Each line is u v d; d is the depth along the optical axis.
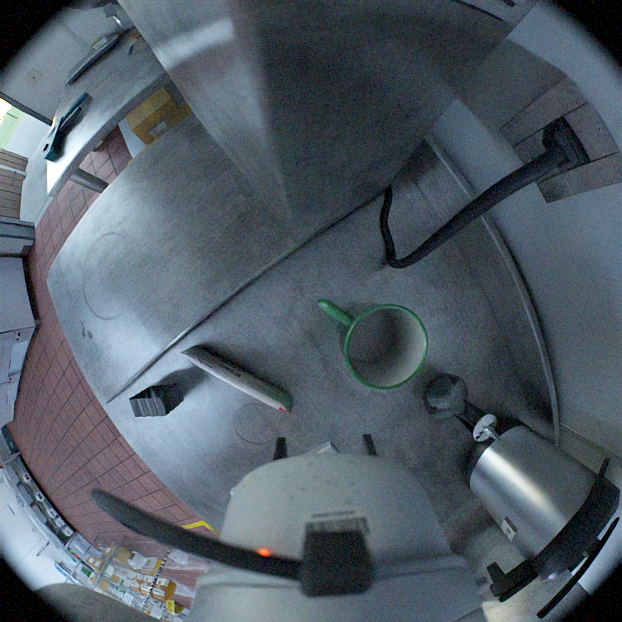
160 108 0.695
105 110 0.296
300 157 0.101
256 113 0.063
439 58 0.059
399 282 0.317
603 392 0.145
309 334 0.320
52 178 0.303
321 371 0.324
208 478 0.335
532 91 0.076
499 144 0.163
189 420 0.327
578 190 0.090
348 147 0.119
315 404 0.327
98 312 0.285
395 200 0.309
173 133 0.268
